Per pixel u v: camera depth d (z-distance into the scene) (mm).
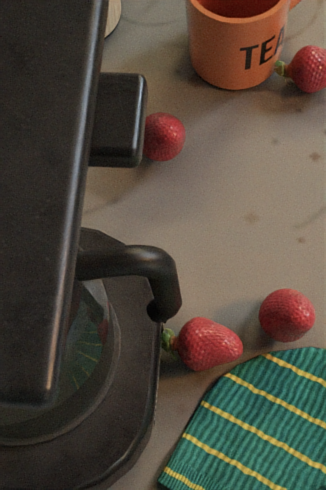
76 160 318
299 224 644
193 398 597
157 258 454
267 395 589
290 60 702
